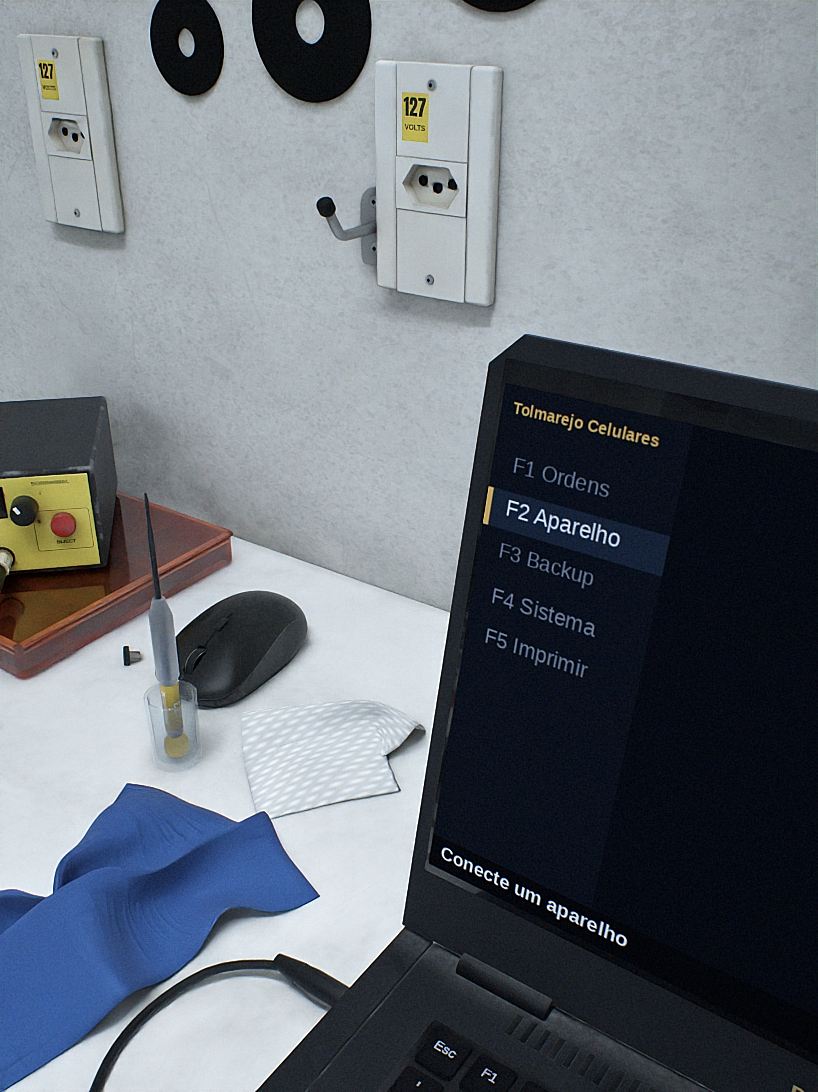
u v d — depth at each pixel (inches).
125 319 30.55
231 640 24.34
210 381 29.57
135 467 32.89
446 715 16.40
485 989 16.66
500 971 16.66
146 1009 16.86
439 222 23.14
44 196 29.91
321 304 26.32
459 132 22.06
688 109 19.70
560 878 15.76
